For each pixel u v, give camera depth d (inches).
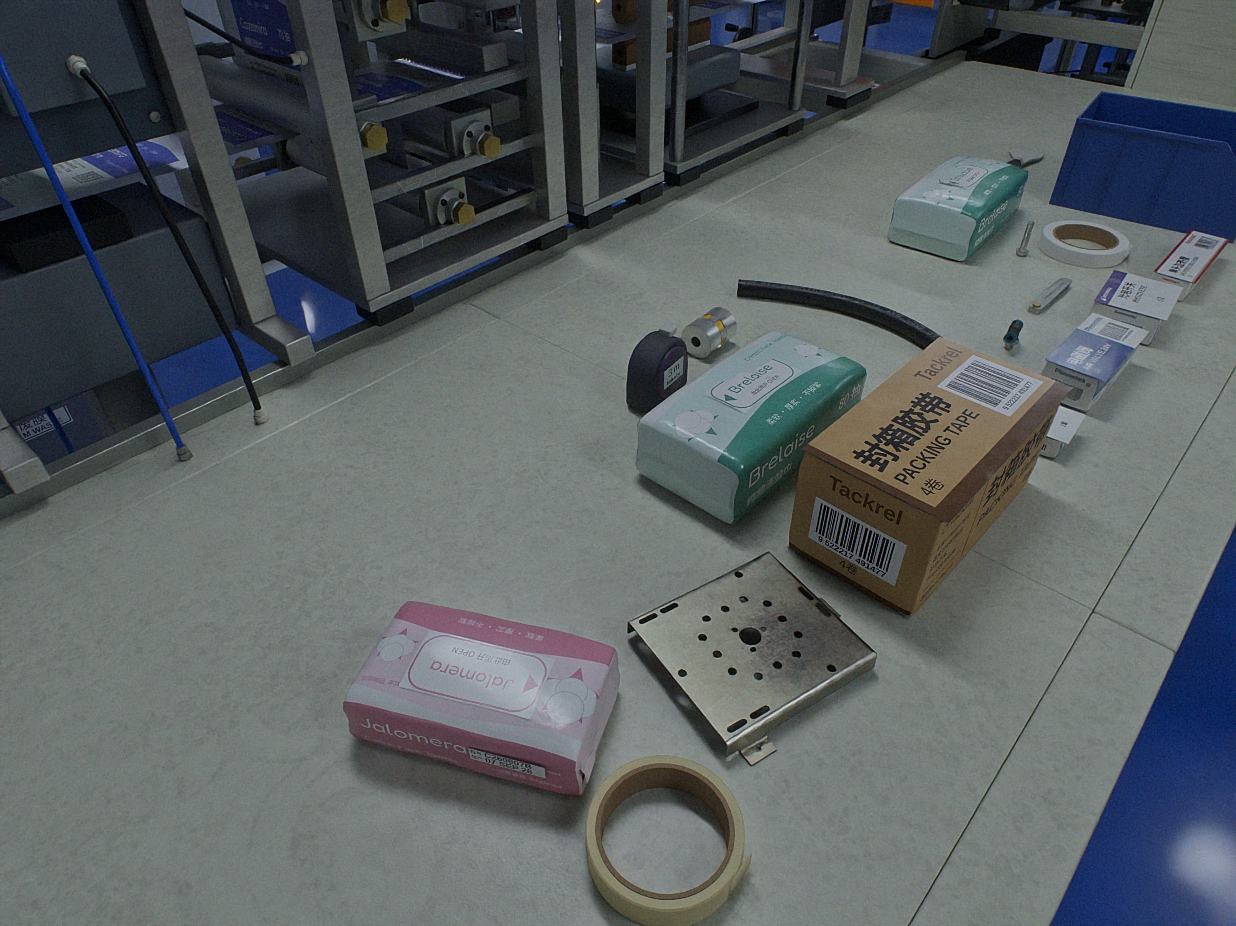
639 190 46.82
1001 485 26.23
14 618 25.37
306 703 22.98
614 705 22.86
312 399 34.16
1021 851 19.70
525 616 25.30
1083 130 45.90
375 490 29.79
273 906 18.86
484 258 40.20
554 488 29.81
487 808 20.61
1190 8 61.63
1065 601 25.60
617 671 22.34
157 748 21.95
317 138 32.46
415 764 21.54
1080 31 74.34
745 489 27.26
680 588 26.12
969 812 20.45
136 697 23.17
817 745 21.88
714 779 20.16
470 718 20.20
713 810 20.40
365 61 48.08
